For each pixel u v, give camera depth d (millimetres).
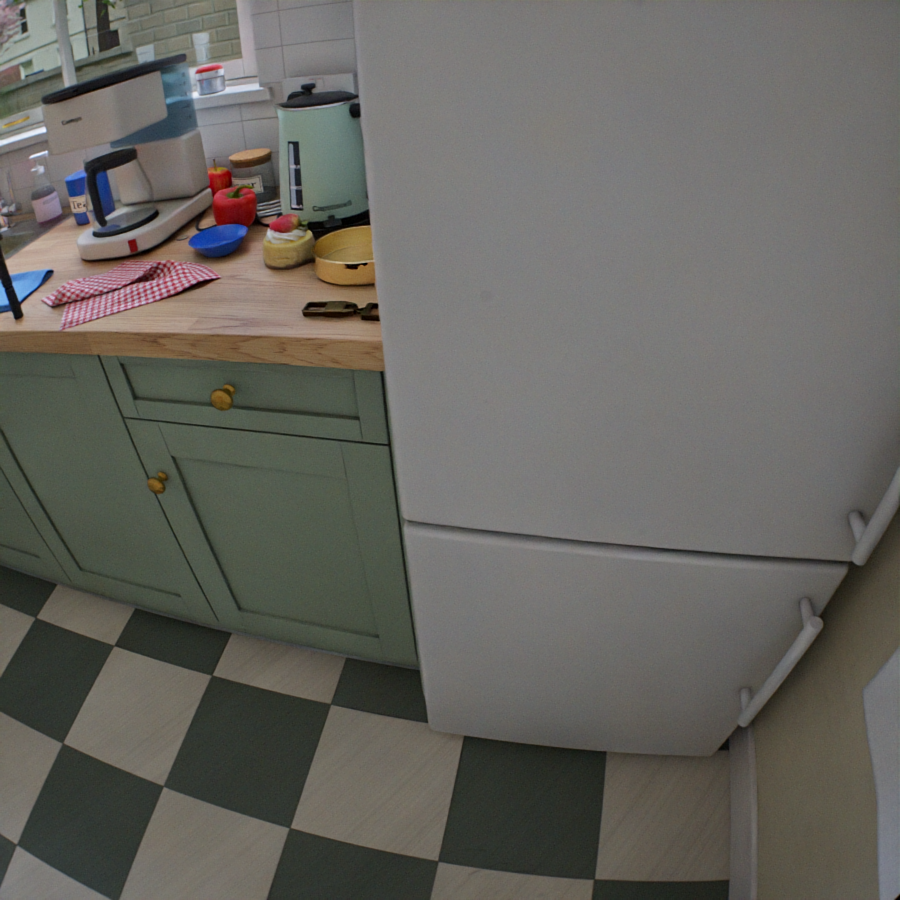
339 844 1026
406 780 1136
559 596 808
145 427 906
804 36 342
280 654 1376
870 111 362
